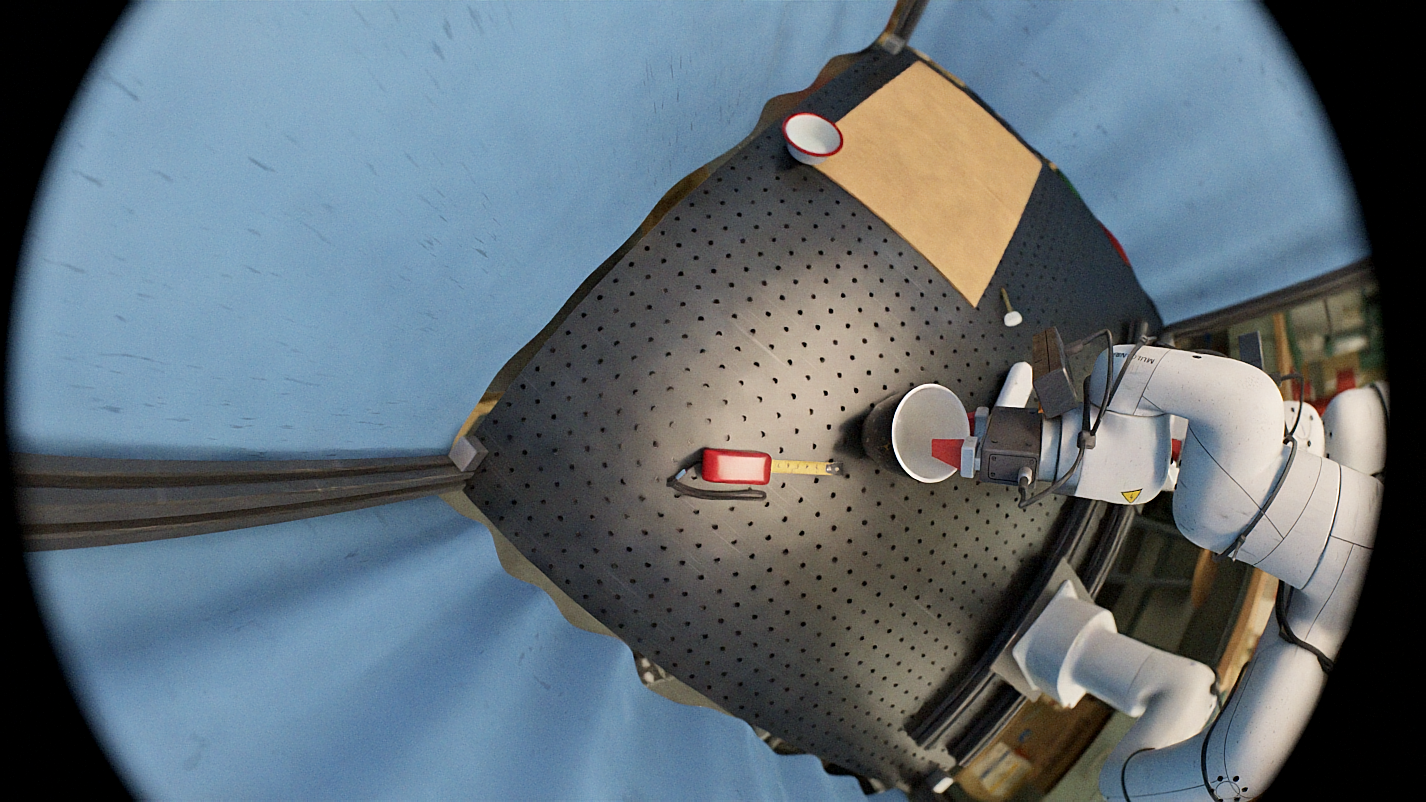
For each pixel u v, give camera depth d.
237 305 0.095
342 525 0.218
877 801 0.310
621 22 0.168
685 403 0.387
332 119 0.087
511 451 0.382
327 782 0.058
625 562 0.370
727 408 0.387
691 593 0.367
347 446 0.223
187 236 0.052
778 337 0.394
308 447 0.182
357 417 0.223
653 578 0.369
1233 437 0.067
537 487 0.378
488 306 0.294
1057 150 0.403
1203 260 0.240
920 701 0.346
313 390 0.170
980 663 0.342
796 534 0.373
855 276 0.402
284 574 0.136
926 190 0.413
